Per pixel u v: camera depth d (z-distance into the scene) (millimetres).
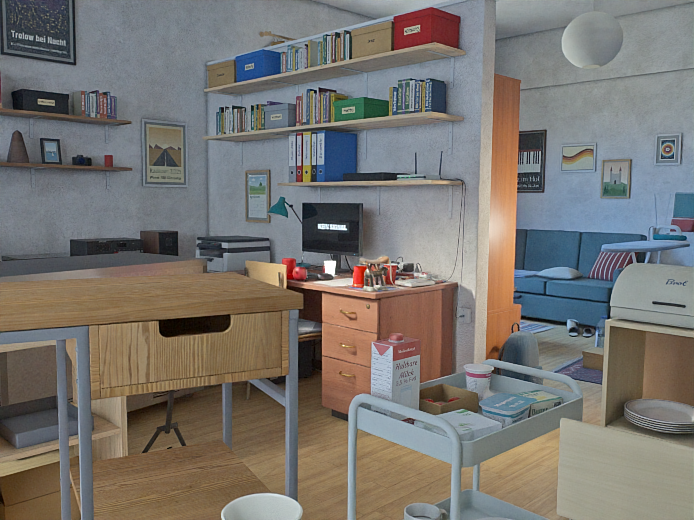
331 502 2605
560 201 7217
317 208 4223
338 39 4074
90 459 1317
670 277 2175
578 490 1085
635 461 1022
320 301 4477
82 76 4723
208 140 5486
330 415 3654
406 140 3972
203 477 1708
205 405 3808
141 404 3513
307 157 4173
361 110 3842
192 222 5453
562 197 7197
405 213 4012
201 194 5494
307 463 2987
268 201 4935
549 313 6389
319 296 4481
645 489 1015
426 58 3741
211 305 1410
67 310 1273
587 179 6984
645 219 6581
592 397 4034
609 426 2257
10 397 2935
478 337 3731
